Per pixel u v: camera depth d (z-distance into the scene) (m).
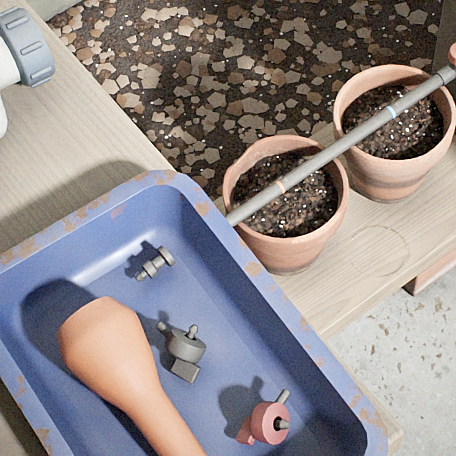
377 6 1.942
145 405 0.541
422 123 1.490
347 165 1.598
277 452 0.555
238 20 1.944
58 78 0.671
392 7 1.944
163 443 0.537
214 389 0.572
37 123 0.656
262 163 1.471
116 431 0.564
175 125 1.846
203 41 1.921
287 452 0.555
